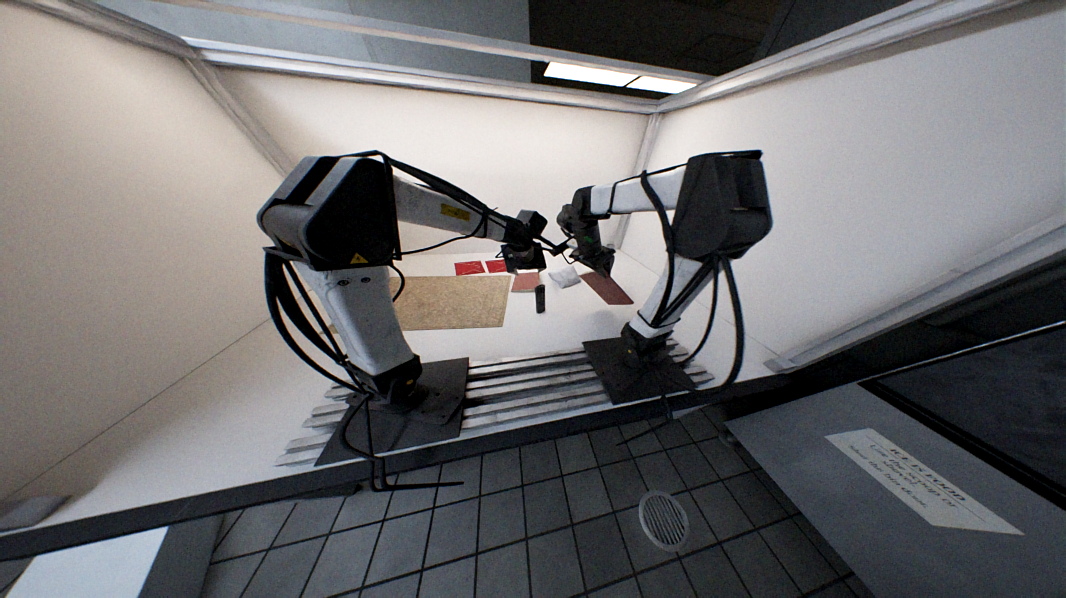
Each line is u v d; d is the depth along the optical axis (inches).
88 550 21.43
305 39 40.79
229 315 21.03
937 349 31.23
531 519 28.00
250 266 23.40
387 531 26.58
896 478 18.58
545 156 34.10
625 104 30.07
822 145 17.21
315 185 7.46
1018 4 10.28
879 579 20.49
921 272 13.94
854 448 20.79
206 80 21.82
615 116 31.97
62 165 14.11
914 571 18.40
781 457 27.29
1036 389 13.48
